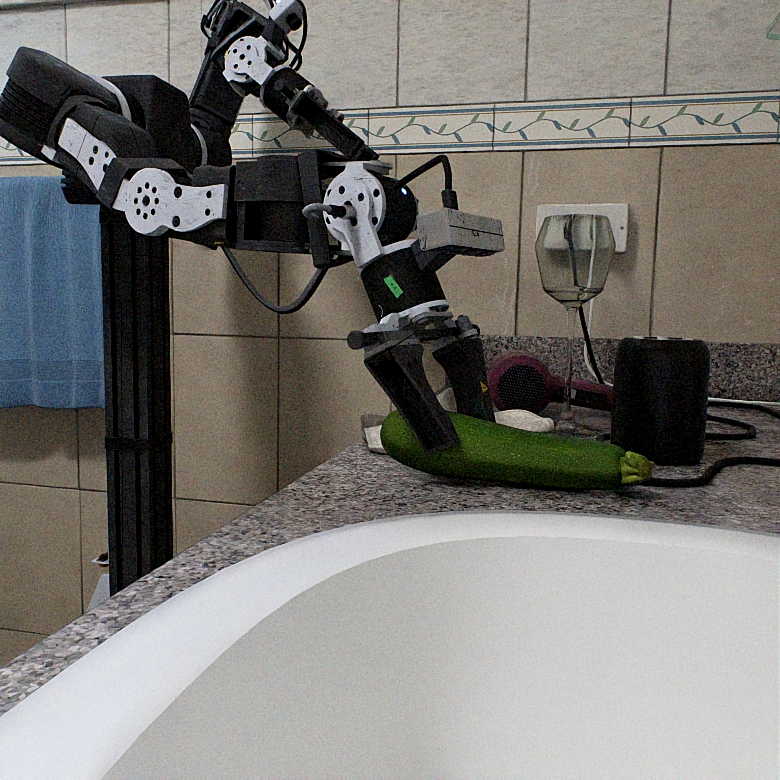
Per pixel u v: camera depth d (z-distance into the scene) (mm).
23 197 1274
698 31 1070
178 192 646
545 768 394
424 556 389
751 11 1051
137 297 924
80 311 1267
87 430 1394
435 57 1164
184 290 1313
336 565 352
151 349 952
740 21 1056
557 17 1115
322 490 529
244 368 1302
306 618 326
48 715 220
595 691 403
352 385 1257
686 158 1093
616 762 393
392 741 370
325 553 365
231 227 638
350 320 1245
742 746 377
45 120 744
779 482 581
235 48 907
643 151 1106
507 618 406
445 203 531
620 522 428
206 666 257
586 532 411
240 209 626
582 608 406
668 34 1083
